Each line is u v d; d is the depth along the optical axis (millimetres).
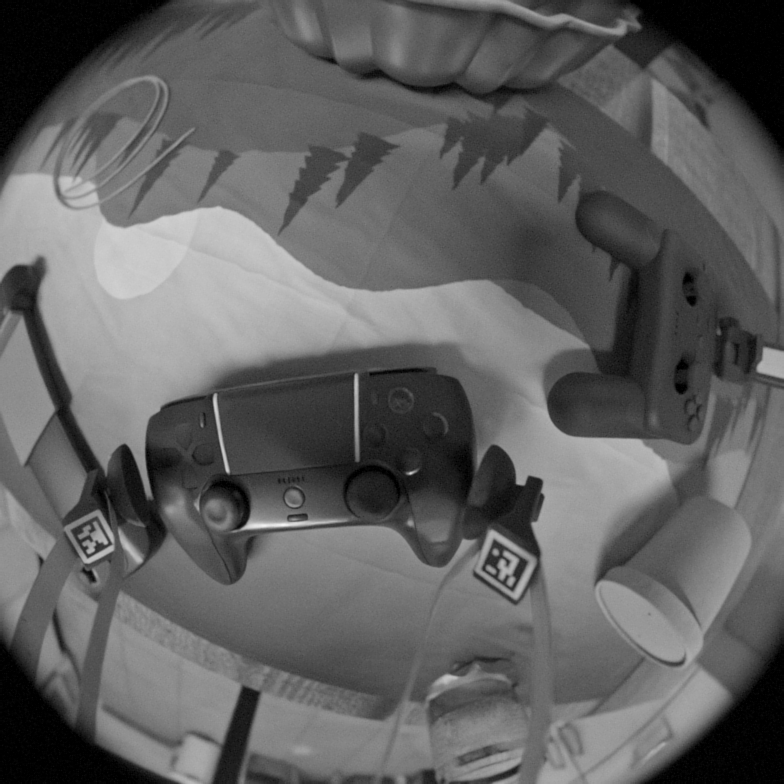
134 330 156
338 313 166
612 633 212
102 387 157
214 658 182
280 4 77
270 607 180
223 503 112
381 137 157
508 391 178
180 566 172
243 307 162
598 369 183
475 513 108
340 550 179
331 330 167
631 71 162
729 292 191
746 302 194
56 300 146
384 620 187
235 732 288
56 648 773
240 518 122
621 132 168
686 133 173
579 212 154
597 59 159
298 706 1026
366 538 180
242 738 283
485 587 191
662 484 198
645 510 199
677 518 176
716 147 178
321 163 156
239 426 125
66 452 146
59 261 142
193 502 121
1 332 117
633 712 357
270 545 176
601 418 147
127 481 127
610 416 146
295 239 160
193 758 826
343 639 186
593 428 150
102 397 157
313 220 160
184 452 122
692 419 142
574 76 160
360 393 130
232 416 125
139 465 164
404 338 171
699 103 871
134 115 135
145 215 148
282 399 128
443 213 165
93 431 158
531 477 115
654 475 196
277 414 126
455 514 136
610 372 184
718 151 178
